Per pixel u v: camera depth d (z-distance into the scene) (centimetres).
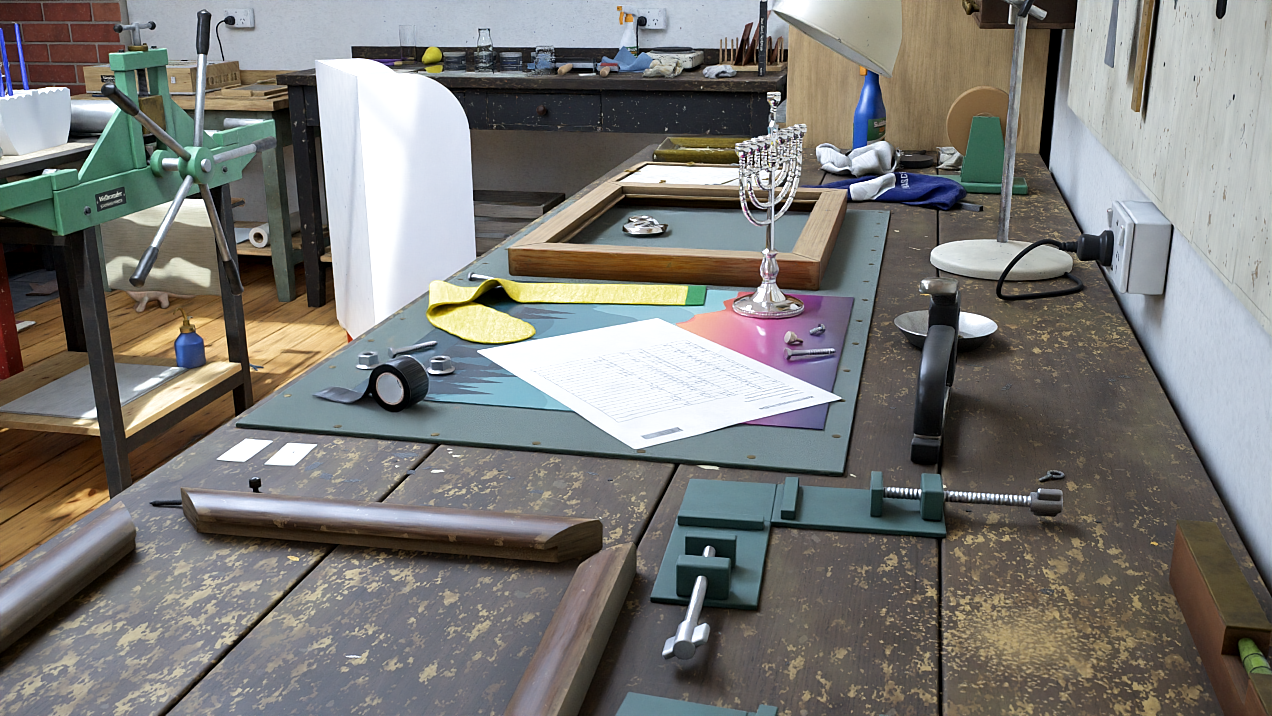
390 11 500.5
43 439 347.0
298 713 63.5
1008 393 108.9
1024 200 194.7
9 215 256.5
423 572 78.0
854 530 82.8
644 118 426.1
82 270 281.1
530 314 132.6
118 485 297.4
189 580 77.3
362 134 329.6
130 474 300.2
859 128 236.1
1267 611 72.4
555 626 67.5
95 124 299.7
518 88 433.1
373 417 103.5
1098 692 64.6
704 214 184.4
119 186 289.1
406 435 99.5
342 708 63.9
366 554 80.4
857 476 91.8
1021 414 103.9
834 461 93.5
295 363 410.7
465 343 122.7
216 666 67.8
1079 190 195.3
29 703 64.6
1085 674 66.3
